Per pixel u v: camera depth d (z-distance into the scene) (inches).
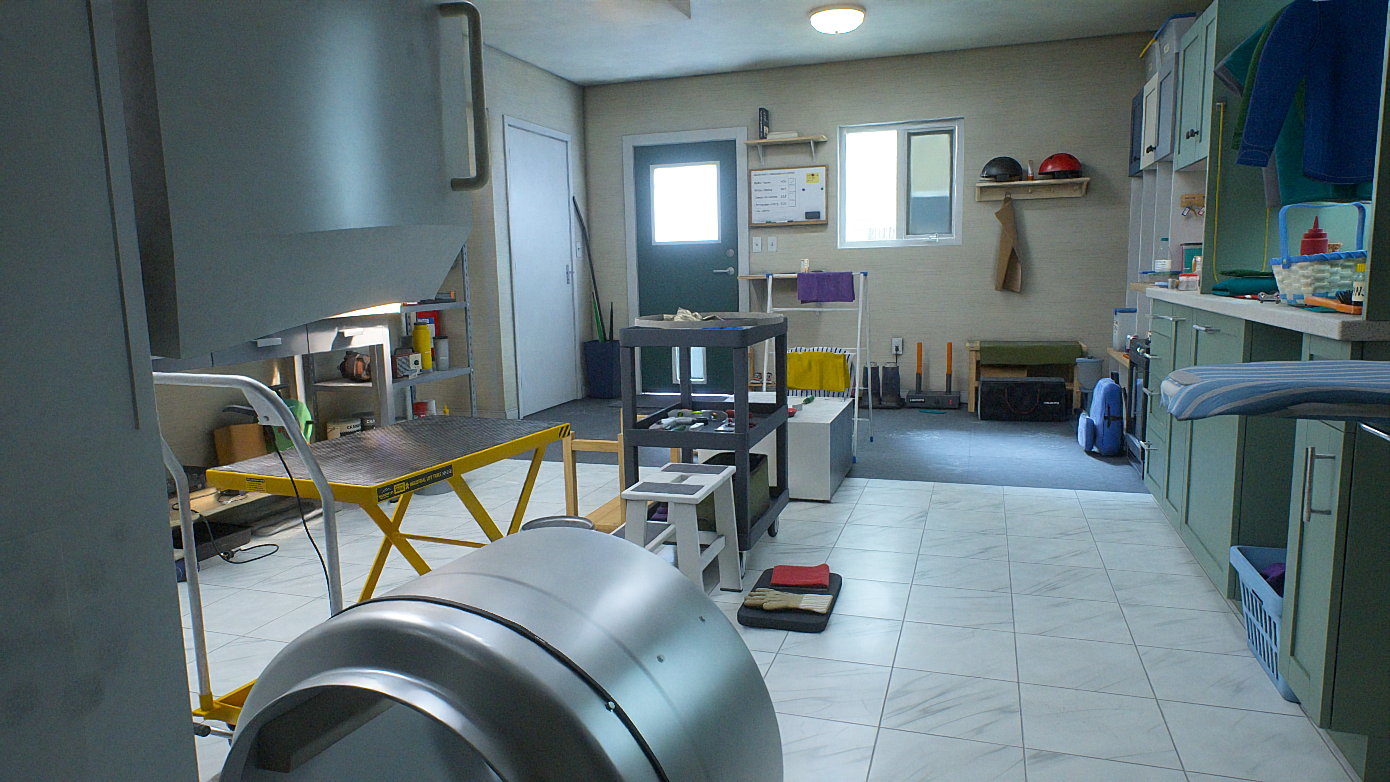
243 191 29.65
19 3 23.28
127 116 27.07
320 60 32.51
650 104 267.69
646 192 272.20
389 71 36.10
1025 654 89.89
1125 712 77.96
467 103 215.74
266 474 69.42
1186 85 157.42
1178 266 167.14
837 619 99.88
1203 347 106.44
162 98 26.94
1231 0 104.17
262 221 30.38
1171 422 122.91
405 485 67.93
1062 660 88.35
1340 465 64.40
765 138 253.37
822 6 194.68
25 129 23.49
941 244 249.09
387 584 114.63
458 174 41.43
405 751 56.40
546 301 254.49
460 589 41.38
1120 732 74.70
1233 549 90.02
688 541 94.44
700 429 120.33
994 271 243.01
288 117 31.23
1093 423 178.59
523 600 40.89
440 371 180.35
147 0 26.40
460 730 34.63
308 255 32.54
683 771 38.27
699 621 46.05
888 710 79.30
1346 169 87.29
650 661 41.04
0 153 22.91
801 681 85.21
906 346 253.54
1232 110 105.71
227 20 28.87
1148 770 69.08
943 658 89.43
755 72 256.18
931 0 192.36
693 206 268.59
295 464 72.76
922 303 250.40
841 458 159.19
